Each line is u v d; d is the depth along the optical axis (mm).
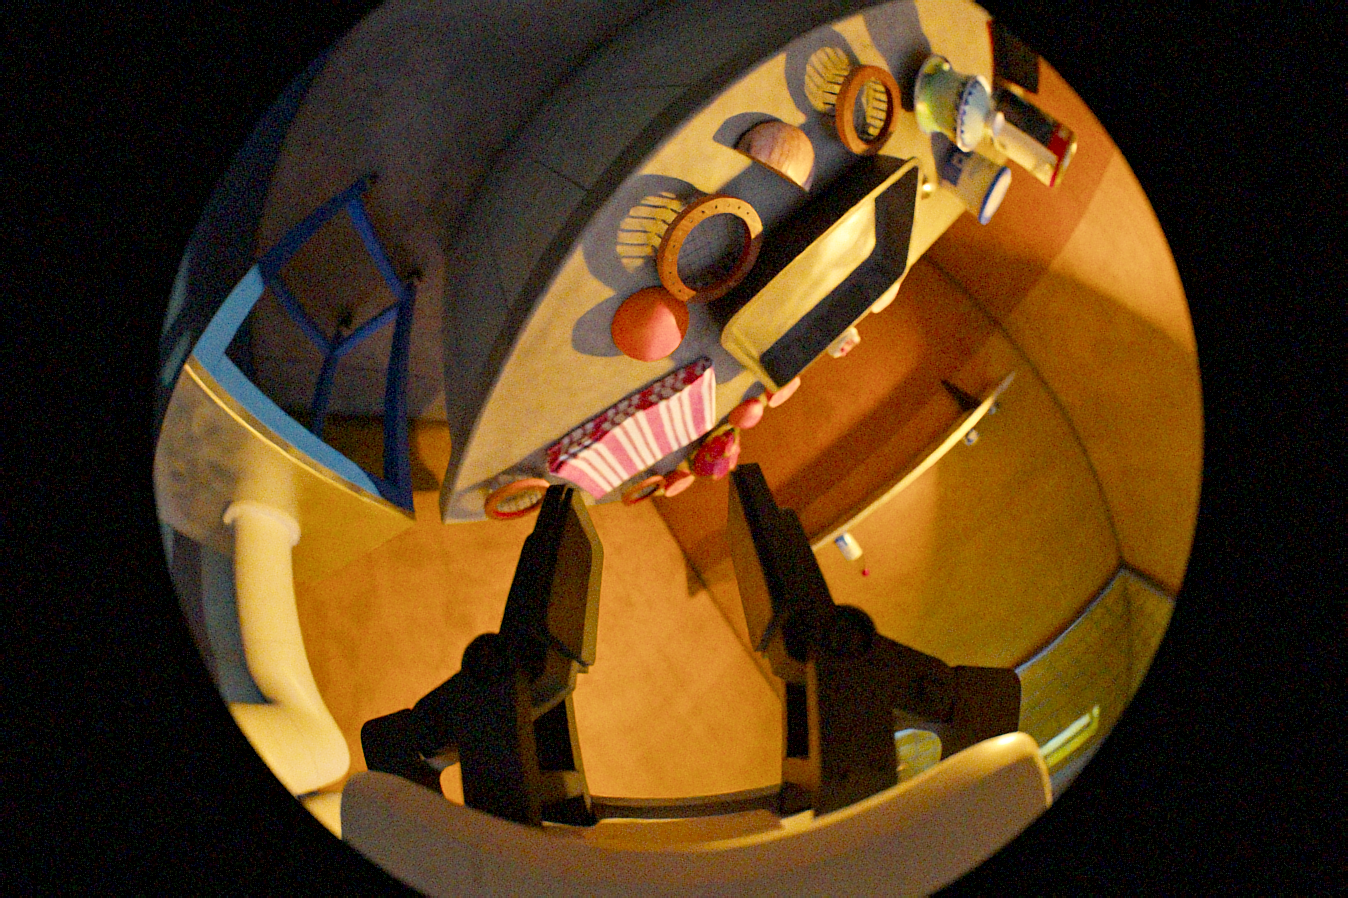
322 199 249
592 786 524
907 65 80
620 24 291
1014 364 792
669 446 469
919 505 1055
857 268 351
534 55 300
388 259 442
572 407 297
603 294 210
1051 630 497
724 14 138
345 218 348
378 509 263
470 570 851
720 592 1577
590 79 299
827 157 178
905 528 1082
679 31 181
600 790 523
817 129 150
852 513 1132
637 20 284
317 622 332
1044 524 661
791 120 138
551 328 209
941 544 974
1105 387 315
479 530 978
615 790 546
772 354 433
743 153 154
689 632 1318
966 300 917
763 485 65
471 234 480
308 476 160
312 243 309
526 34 228
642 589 1337
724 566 1575
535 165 323
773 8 99
